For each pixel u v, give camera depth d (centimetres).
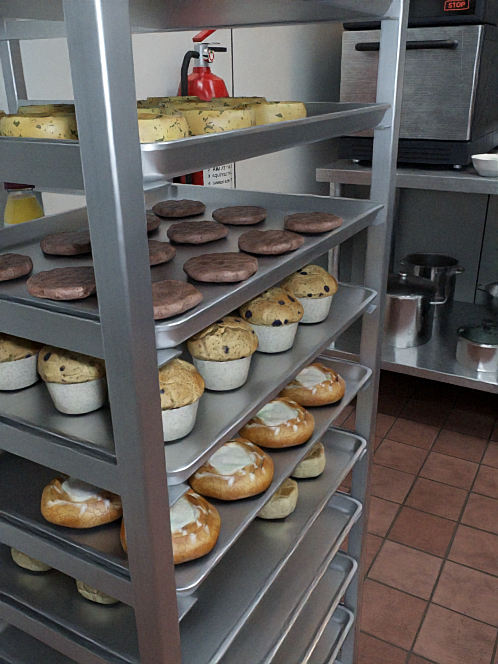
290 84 195.9
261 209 77.5
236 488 61.5
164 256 59.9
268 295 66.7
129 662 56.0
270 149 48.8
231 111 49.3
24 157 38.8
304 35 198.0
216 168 144.6
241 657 71.8
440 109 174.7
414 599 146.5
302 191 218.6
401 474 191.4
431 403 231.9
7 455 70.6
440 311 239.6
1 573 69.2
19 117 45.3
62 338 43.2
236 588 66.7
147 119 45.5
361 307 74.2
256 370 64.2
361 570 100.6
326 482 83.5
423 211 255.0
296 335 72.5
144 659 48.6
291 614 77.2
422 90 175.3
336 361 86.7
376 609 143.9
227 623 62.5
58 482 61.8
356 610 103.5
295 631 88.6
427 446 205.3
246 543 73.0
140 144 35.4
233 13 60.3
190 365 52.6
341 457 88.8
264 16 64.3
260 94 180.8
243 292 48.5
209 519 56.3
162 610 45.8
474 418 221.2
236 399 58.6
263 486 62.4
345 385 84.9
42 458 49.8
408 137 181.8
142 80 135.5
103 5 29.9
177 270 58.6
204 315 44.0
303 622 90.0
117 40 31.1
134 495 41.8
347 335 226.6
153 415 40.1
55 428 54.4
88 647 60.4
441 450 203.2
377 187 76.2
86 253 64.7
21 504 62.6
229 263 56.1
